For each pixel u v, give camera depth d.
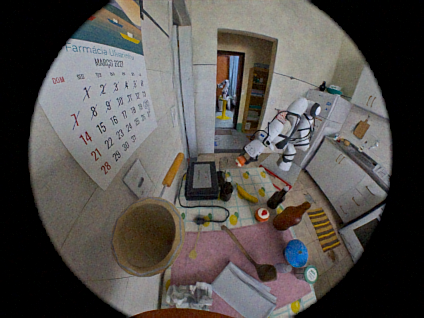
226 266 0.289
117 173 0.184
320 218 0.947
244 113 2.759
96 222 0.111
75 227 0.072
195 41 0.964
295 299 0.146
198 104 1.542
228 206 0.532
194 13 0.715
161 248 0.162
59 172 0.066
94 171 0.122
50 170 0.054
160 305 0.177
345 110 0.905
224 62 4.170
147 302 0.136
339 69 0.868
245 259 0.318
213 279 0.260
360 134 0.775
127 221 0.122
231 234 0.372
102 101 0.129
